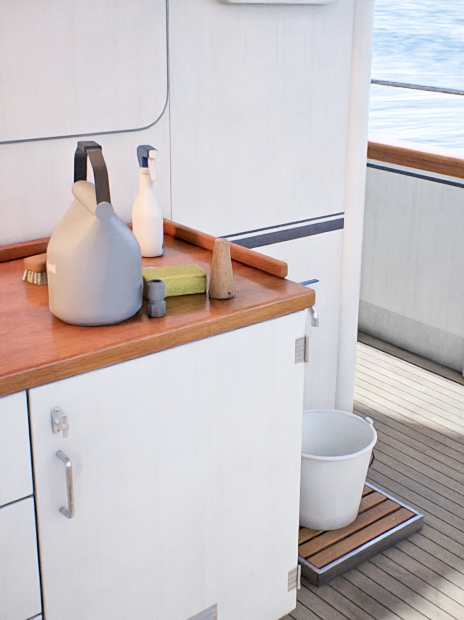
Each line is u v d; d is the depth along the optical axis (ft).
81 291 5.043
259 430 5.935
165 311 5.429
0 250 6.251
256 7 7.316
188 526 5.711
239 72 7.365
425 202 11.789
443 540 8.198
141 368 5.134
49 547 5.011
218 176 7.489
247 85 7.456
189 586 5.855
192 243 6.848
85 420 4.960
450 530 8.354
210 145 7.351
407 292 12.339
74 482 5.015
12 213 6.319
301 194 8.197
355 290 8.948
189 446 5.542
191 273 5.720
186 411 5.452
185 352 5.329
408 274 12.262
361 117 8.385
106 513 5.228
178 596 5.809
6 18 5.922
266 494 6.144
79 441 4.968
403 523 8.188
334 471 7.764
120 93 6.641
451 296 11.748
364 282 12.955
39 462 4.824
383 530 8.073
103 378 4.971
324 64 7.986
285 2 7.325
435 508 8.704
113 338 4.994
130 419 5.173
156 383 5.237
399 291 12.452
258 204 7.871
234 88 7.372
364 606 7.290
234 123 7.463
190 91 7.084
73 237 5.007
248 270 6.261
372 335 13.005
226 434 5.735
